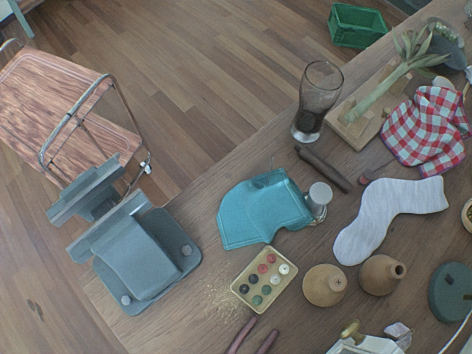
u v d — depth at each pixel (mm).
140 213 430
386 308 471
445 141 532
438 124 553
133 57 1893
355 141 585
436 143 542
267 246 505
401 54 635
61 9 2201
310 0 2159
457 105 541
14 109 990
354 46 1928
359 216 507
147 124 1676
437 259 501
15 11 1765
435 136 560
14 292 1287
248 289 475
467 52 742
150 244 443
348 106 547
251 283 484
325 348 448
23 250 1381
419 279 488
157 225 519
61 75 1047
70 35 2031
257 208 473
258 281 493
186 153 1603
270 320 470
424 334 446
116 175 449
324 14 2086
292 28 2003
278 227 512
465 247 508
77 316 1263
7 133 929
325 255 512
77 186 427
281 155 587
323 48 1925
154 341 453
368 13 1915
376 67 688
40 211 1470
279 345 452
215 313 474
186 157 1594
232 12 2073
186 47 1919
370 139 590
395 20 2110
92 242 395
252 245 520
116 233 400
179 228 517
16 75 1066
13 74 1070
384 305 473
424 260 502
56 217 408
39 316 1248
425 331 448
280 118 621
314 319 469
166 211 529
